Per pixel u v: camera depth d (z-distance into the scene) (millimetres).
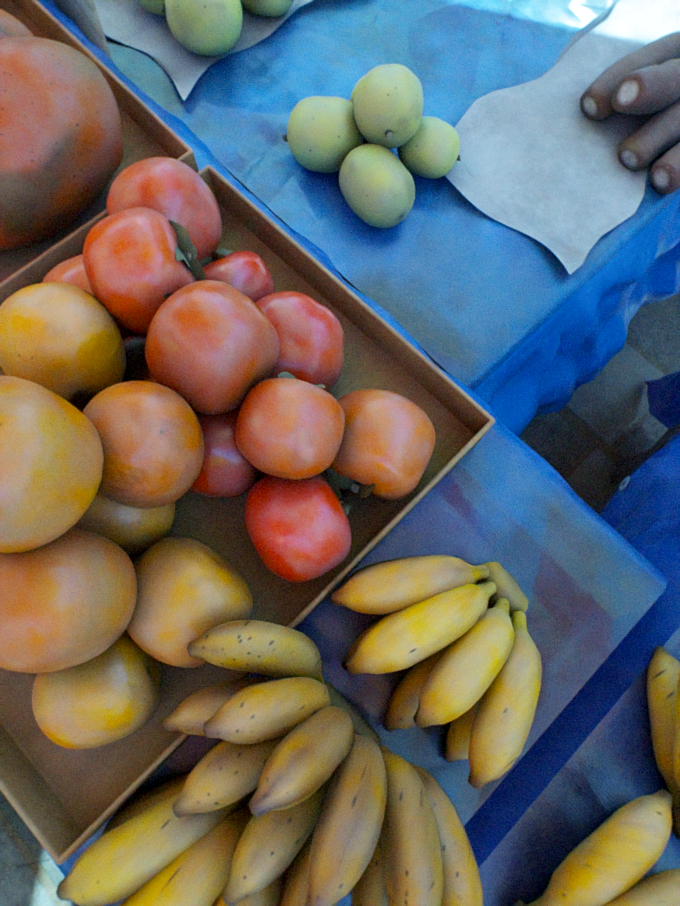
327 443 348
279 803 275
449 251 722
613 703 446
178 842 317
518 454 459
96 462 285
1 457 246
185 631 341
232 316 336
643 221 741
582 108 773
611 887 349
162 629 339
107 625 306
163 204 399
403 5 834
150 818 324
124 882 308
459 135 762
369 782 299
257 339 344
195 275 385
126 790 351
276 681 327
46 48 410
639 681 450
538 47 816
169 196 400
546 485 453
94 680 341
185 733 360
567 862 369
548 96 789
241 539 432
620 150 743
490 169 754
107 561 311
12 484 247
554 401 917
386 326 439
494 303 702
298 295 412
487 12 832
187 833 320
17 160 410
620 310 929
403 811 306
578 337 807
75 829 372
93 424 310
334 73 798
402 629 342
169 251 358
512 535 442
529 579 432
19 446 249
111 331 361
